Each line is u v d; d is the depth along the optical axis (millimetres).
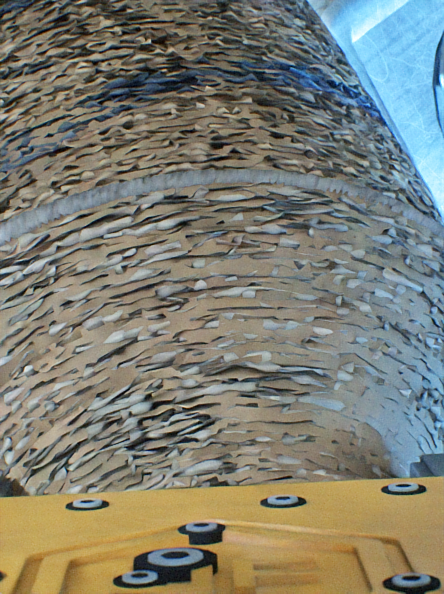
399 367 255
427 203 284
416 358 257
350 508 167
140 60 275
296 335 244
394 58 595
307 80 285
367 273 251
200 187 243
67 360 242
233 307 242
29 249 243
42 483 245
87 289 242
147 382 240
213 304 241
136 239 241
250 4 304
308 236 247
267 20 302
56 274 242
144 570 145
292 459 239
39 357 243
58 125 265
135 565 147
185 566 145
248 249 244
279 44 294
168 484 236
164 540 157
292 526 160
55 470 244
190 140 257
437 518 162
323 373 245
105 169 253
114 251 241
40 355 243
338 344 247
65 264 242
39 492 245
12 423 247
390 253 254
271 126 265
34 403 244
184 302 240
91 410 241
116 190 243
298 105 273
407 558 146
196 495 177
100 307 241
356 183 261
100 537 159
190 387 239
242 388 240
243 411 240
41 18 295
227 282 242
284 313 244
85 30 288
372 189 264
